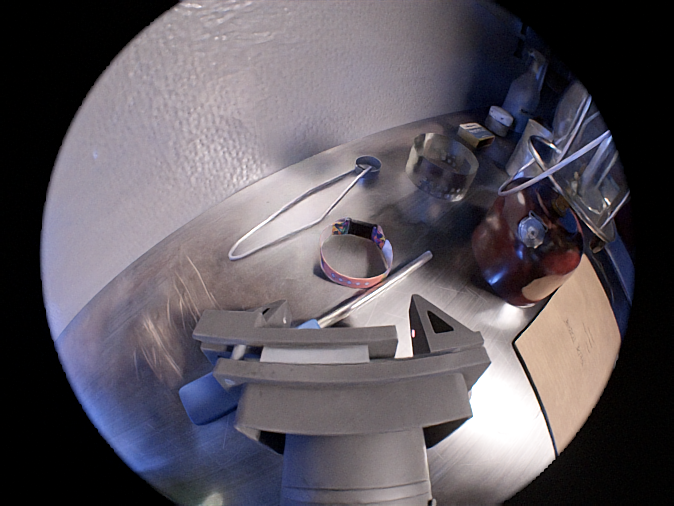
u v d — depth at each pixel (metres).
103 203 0.145
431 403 0.063
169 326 0.181
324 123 0.282
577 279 0.218
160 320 0.183
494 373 0.169
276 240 0.232
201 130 0.184
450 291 0.214
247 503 0.100
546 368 0.159
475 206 0.277
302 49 0.178
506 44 0.332
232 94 0.177
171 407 0.140
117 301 0.185
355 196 0.272
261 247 0.227
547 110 0.852
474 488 0.104
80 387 0.113
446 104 0.414
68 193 0.101
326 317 0.186
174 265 0.215
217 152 0.216
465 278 0.221
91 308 0.173
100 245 0.165
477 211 0.272
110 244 0.176
